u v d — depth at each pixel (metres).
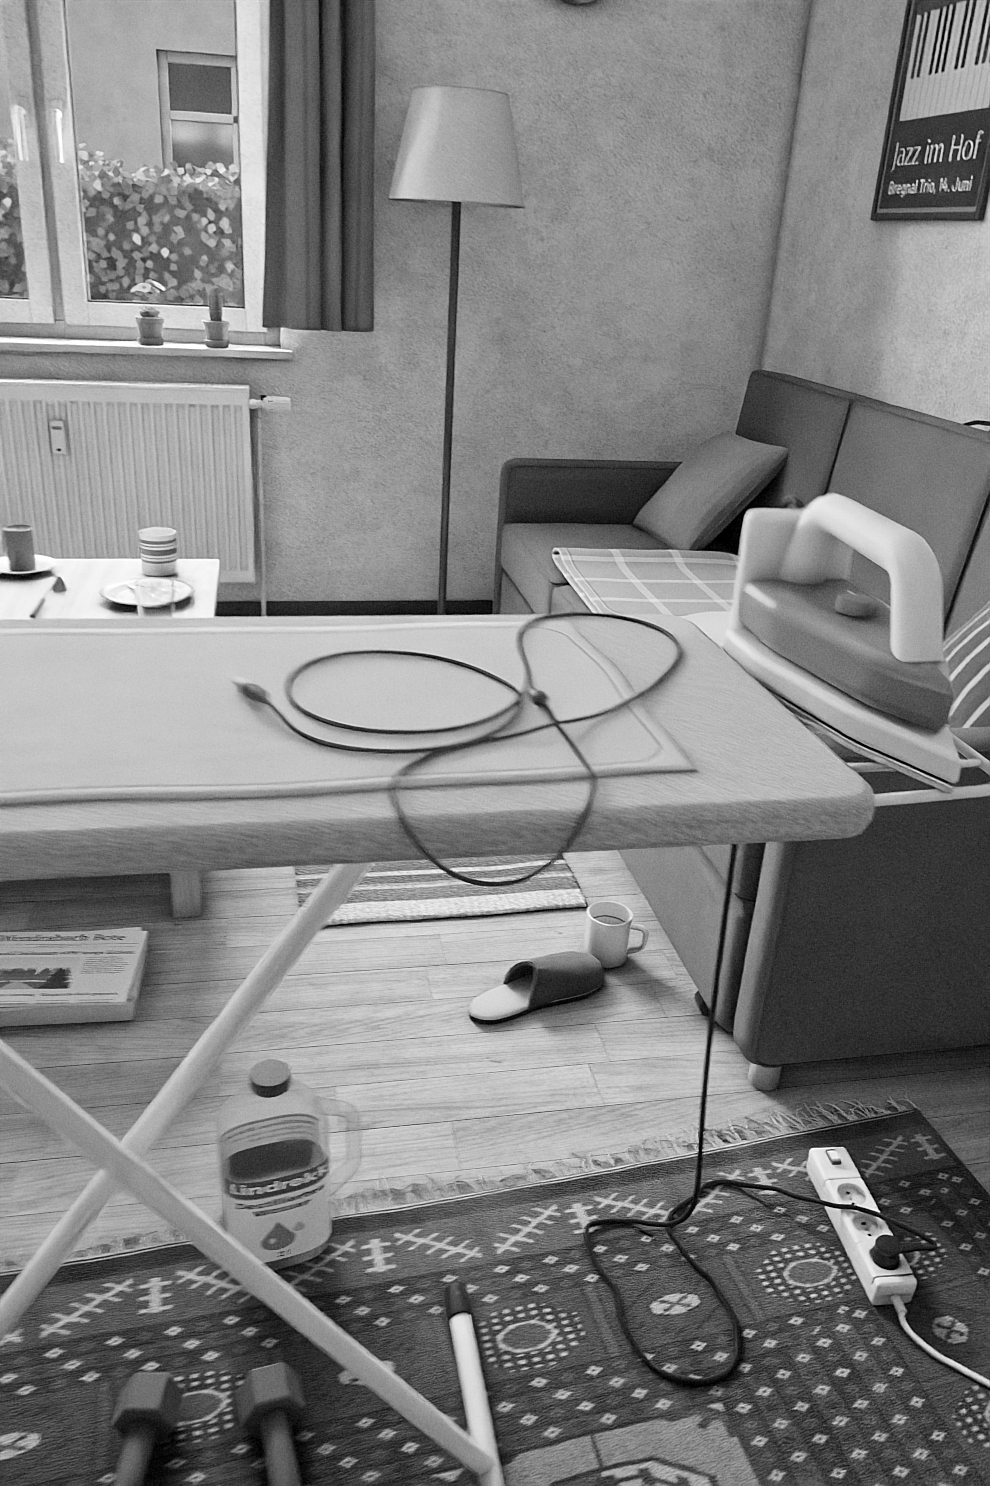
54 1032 1.758
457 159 2.878
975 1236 1.482
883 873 1.553
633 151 3.291
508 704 0.789
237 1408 1.207
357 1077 1.706
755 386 3.192
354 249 3.121
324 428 3.455
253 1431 1.166
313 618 0.941
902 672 0.757
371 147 3.021
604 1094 1.703
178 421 3.276
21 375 3.224
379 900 2.148
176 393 3.237
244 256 3.305
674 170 3.336
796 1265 1.423
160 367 3.289
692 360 3.588
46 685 0.773
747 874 1.656
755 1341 1.320
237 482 3.380
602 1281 1.385
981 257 2.495
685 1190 1.528
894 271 2.844
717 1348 1.308
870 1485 1.168
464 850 0.640
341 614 3.708
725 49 3.222
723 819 0.667
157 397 3.231
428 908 2.132
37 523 3.320
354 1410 1.214
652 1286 1.382
